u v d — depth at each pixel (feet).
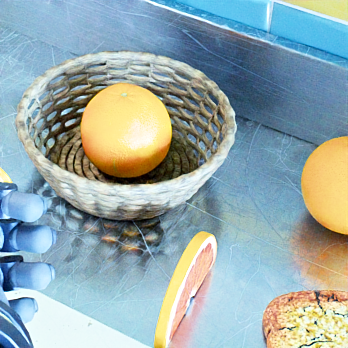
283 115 2.971
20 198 1.619
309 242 2.653
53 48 3.298
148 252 2.596
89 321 2.340
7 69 3.195
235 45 2.931
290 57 2.855
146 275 2.535
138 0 3.029
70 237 2.626
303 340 2.359
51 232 1.648
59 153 2.864
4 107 3.041
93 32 3.186
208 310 2.456
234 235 2.659
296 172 2.868
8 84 3.133
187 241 2.633
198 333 2.401
